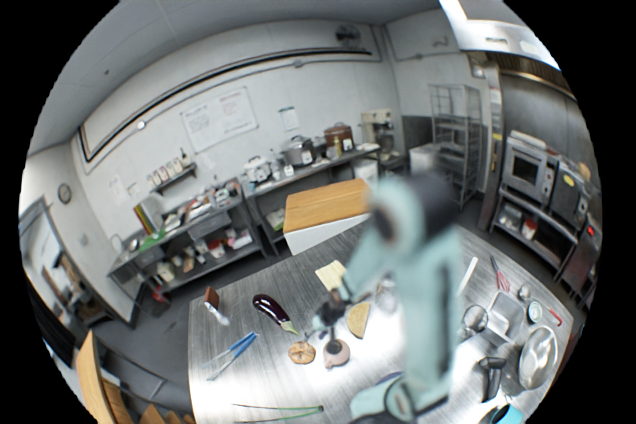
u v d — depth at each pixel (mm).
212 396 383
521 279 380
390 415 186
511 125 1051
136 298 1931
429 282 109
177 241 2345
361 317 556
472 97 1413
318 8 1244
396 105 2767
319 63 2000
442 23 901
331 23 1660
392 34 1782
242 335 614
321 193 1666
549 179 545
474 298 460
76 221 972
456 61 1246
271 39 1587
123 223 1797
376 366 420
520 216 1242
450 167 1950
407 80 2270
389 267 189
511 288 388
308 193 1736
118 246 1850
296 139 2055
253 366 496
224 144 2095
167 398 772
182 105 1608
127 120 1278
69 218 814
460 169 1843
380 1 972
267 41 1589
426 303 115
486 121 1416
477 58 685
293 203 1639
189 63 1347
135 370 947
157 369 1054
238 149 2202
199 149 1972
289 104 2175
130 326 1479
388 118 2220
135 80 1049
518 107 796
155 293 1947
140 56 746
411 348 143
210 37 1250
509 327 280
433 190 107
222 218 1783
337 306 330
